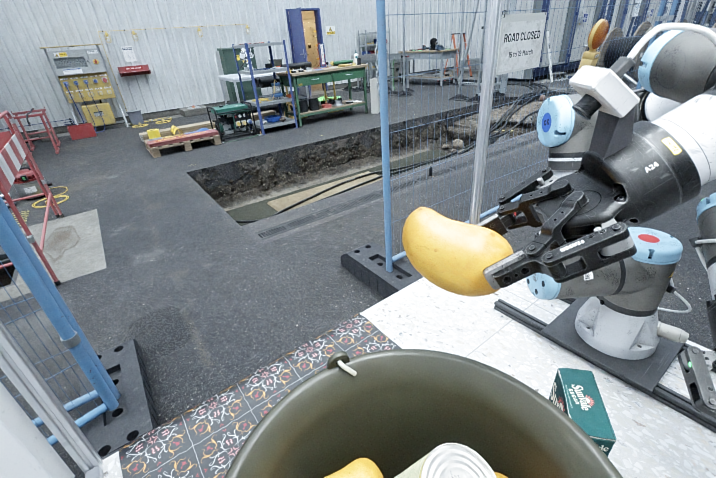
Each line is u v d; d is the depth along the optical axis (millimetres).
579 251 265
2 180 2198
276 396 638
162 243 2915
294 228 2987
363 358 398
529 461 346
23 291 2443
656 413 566
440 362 392
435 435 420
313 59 13232
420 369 396
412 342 731
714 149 260
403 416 417
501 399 361
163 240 2960
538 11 8562
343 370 389
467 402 384
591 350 649
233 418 606
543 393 610
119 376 1603
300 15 8664
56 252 2906
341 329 771
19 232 1102
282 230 2970
